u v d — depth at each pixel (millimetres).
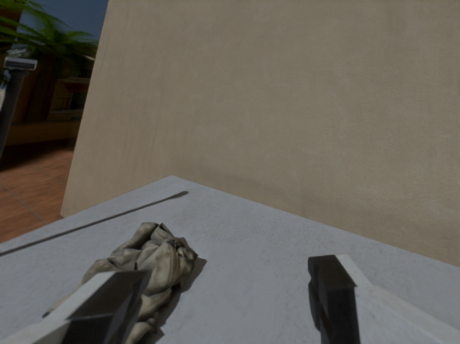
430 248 488
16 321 270
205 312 290
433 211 498
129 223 486
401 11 614
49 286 321
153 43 1206
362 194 573
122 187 1088
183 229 471
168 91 1058
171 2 1197
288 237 455
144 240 403
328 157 634
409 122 554
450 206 486
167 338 257
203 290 323
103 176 1191
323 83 684
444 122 519
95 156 1274
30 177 1918
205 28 1014
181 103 994
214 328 270
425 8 586
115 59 1385
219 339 258
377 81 609
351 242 446
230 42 918
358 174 587
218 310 293
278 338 261
